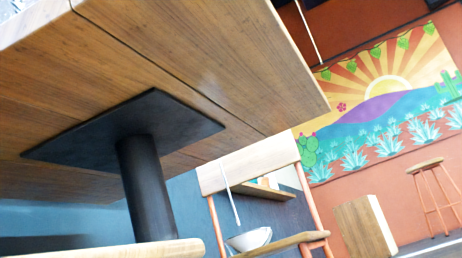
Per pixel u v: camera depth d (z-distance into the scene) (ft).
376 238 9.975
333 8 15.909
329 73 15.389
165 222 2.315
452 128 13.475
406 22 14.769
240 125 2.959
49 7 1.418
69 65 1.665
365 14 15.389
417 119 13.928
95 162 2.699
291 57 2.197
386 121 14.289
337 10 15.832
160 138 2.650
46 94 1.813
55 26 1.429
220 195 7.337
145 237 2.267
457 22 14.127
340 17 15.731
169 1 1.487
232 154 4.797
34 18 1.435
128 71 1.840
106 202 3.826
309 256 2.998
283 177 12.746
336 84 15.207
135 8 1.467
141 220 2.298
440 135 13.567
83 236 3.806
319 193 14.715
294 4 16.563
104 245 4.021
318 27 15.984
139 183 2.358
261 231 3.649
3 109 1.821
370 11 15.341
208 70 2.055
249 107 2.686
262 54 2.069
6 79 1.626
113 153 2.646
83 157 2.556
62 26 1.440
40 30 1.425
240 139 3.268
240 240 3.574
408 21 14.750
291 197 11.175
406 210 13.559
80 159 2.572
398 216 13.613
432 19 14.455
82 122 2.172
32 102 1.840
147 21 1.555
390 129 14.187
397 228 13.553
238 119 2.839
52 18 1.402
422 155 13.708
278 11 16.769
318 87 2.804
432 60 14.124
